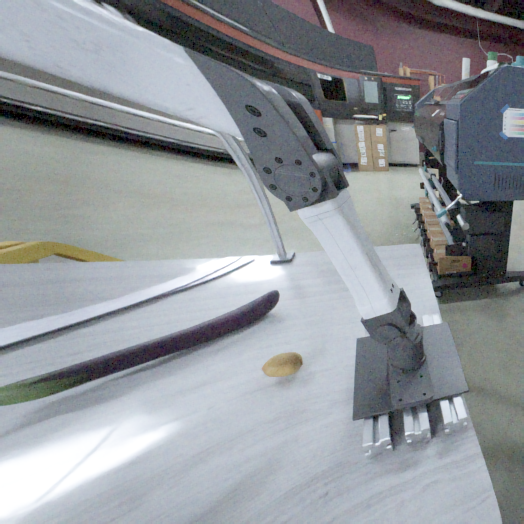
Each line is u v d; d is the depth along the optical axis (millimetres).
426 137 2023
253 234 2621
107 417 521
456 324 1779
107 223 2562
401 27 6679
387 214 3406
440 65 7302
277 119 292
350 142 5442
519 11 7082
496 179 1387
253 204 3314
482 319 1843
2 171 3173
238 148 765
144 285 782
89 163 3689
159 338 583
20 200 2753
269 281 814
